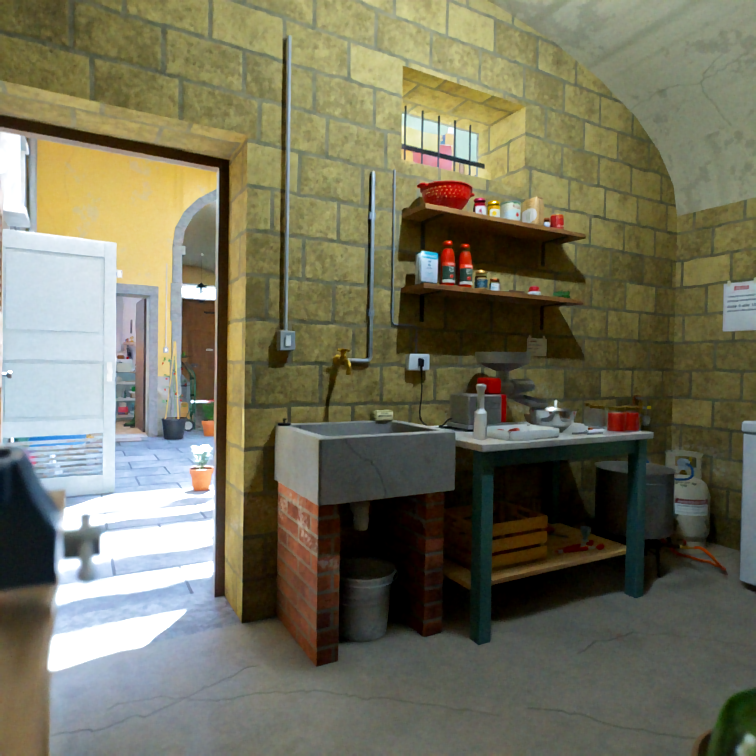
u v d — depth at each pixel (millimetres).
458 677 1903
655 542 2855
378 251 2552
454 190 2471
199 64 2143
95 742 1549
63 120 2130
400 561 2337
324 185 2412
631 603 2530
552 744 1570
